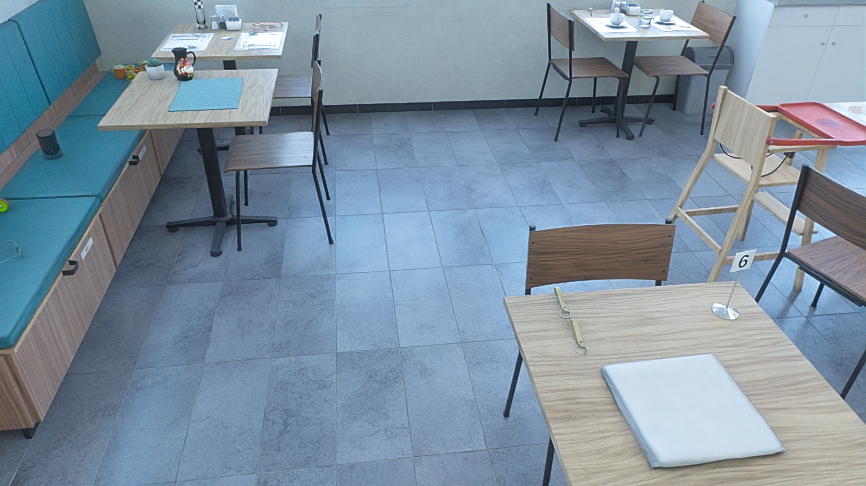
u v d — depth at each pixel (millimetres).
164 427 2279
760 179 2757
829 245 2557
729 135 2795
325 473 2130
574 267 1988
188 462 2157
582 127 4645
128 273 3044
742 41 4680
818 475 1288
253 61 4486
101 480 2094
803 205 2381
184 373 2502
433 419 2332
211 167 3175
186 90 3033
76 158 3028
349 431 2279
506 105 4919
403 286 3000
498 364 2577
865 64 4665
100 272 2765
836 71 4664
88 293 2631
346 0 4345
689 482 1267
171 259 3147
